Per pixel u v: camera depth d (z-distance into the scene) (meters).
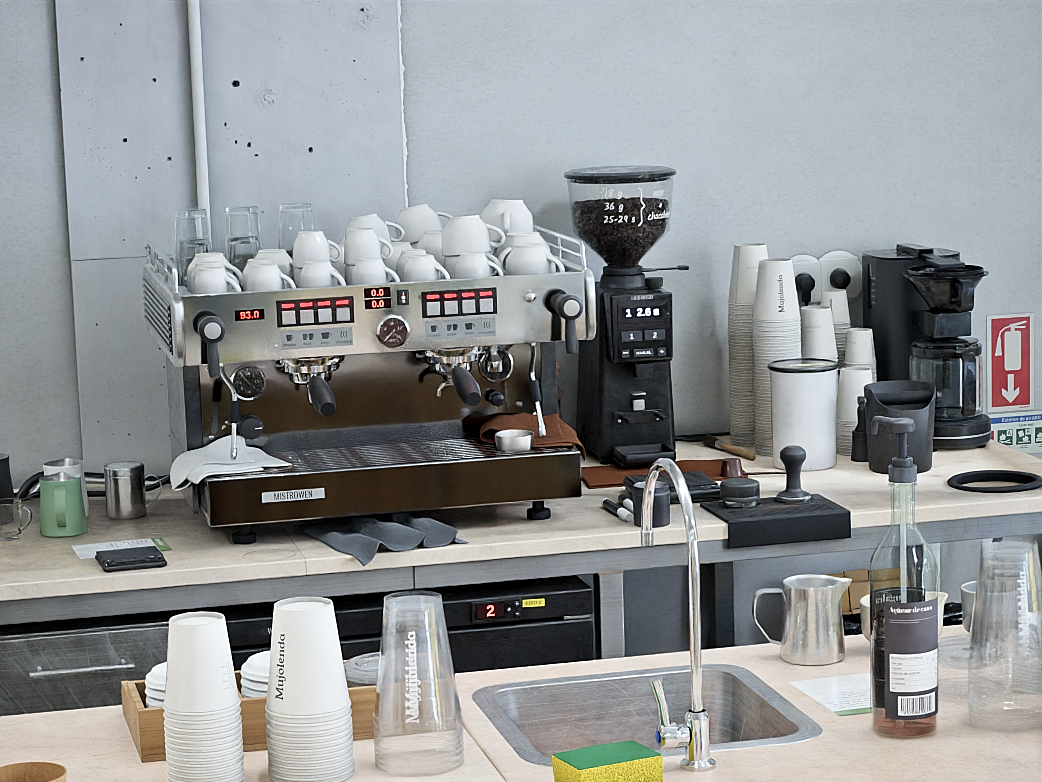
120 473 4.268
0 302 4.547
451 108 4.687
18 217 4.532
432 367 4.150
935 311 4.658
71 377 4.597
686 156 4.807
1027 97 4.951
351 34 4.608
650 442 4.634
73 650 3.895
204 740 2.564
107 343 4.589
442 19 4.658
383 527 4.036
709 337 4.871
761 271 4.625
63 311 4.576
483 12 4.674
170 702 2.571
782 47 4.819
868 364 4.726
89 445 4.609
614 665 3.018
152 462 4.641
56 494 4.113
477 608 4.020
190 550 4.027
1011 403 5.038
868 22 4.852
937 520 4.178
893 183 4.913
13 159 4.515
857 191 4.898
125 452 4.626
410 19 4.645
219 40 4.555
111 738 2.786
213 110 4.570
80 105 4.514
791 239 4.881
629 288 4.606
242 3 4.554
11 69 4.491
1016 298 5.009
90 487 4.578
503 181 4.731
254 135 4.595
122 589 3.876
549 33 4.709
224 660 2.572
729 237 4.851
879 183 4.906
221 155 4.586
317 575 3.957
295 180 4.624
